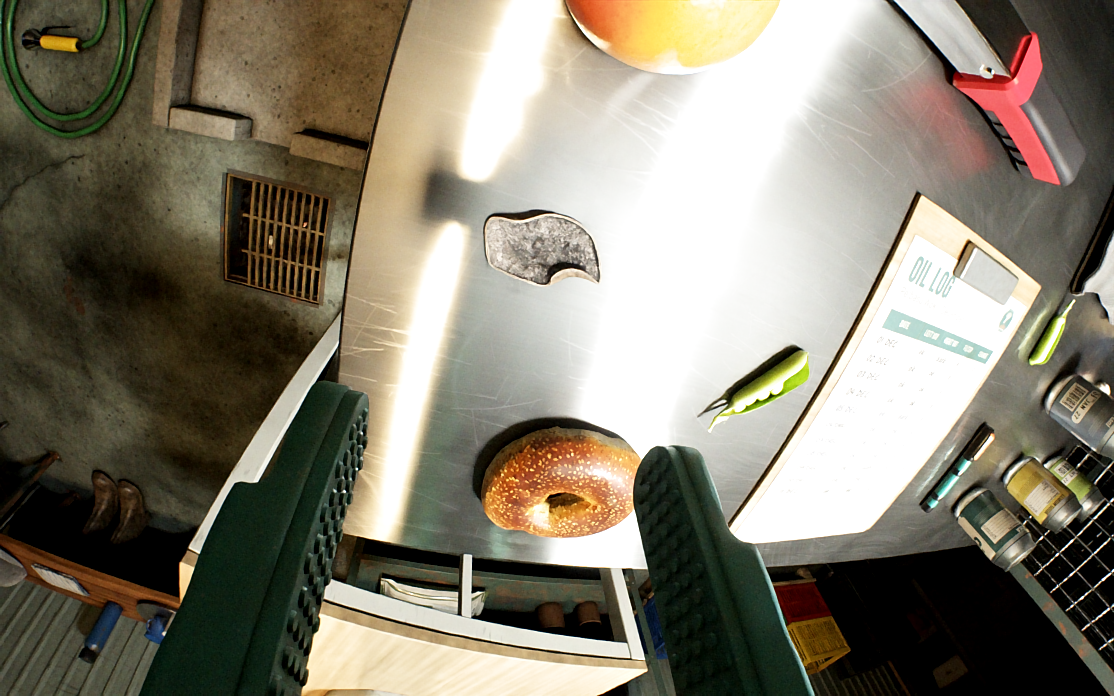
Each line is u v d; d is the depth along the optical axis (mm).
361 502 260
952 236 217
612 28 107
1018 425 388
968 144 188
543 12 137
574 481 233
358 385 213
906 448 333
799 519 355
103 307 862
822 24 149
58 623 863
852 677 2096
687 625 67
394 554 1617
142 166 718
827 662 1970
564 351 222
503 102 154
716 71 158
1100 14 139
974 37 123
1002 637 2686
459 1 130
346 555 1587
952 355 277
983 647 2580
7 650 674
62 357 896
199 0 544
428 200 171
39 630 798
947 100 172
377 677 407
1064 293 277
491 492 242
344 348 200
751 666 54
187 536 1415
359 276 182
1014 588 2760
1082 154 154
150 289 879
